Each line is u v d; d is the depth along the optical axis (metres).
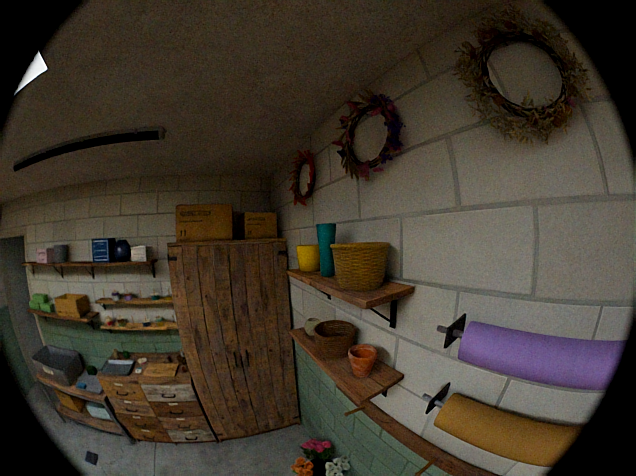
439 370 0.431
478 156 0.345
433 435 0.377
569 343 0.099
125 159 0.951
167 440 0.860
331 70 0.574
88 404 0.557
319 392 1.138
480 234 0.363
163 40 0.283
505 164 0.287
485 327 0.276
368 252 0.519
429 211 0.495
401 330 0.581
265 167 1.630
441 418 0.282
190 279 1.157
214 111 0.755
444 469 0.254
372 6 0.277
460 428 0.228
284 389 1.432
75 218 0.973
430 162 0.474
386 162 0.623
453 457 0.263
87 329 0.970
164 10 0.177
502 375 0.259
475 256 0.375
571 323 0.130
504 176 0.294
